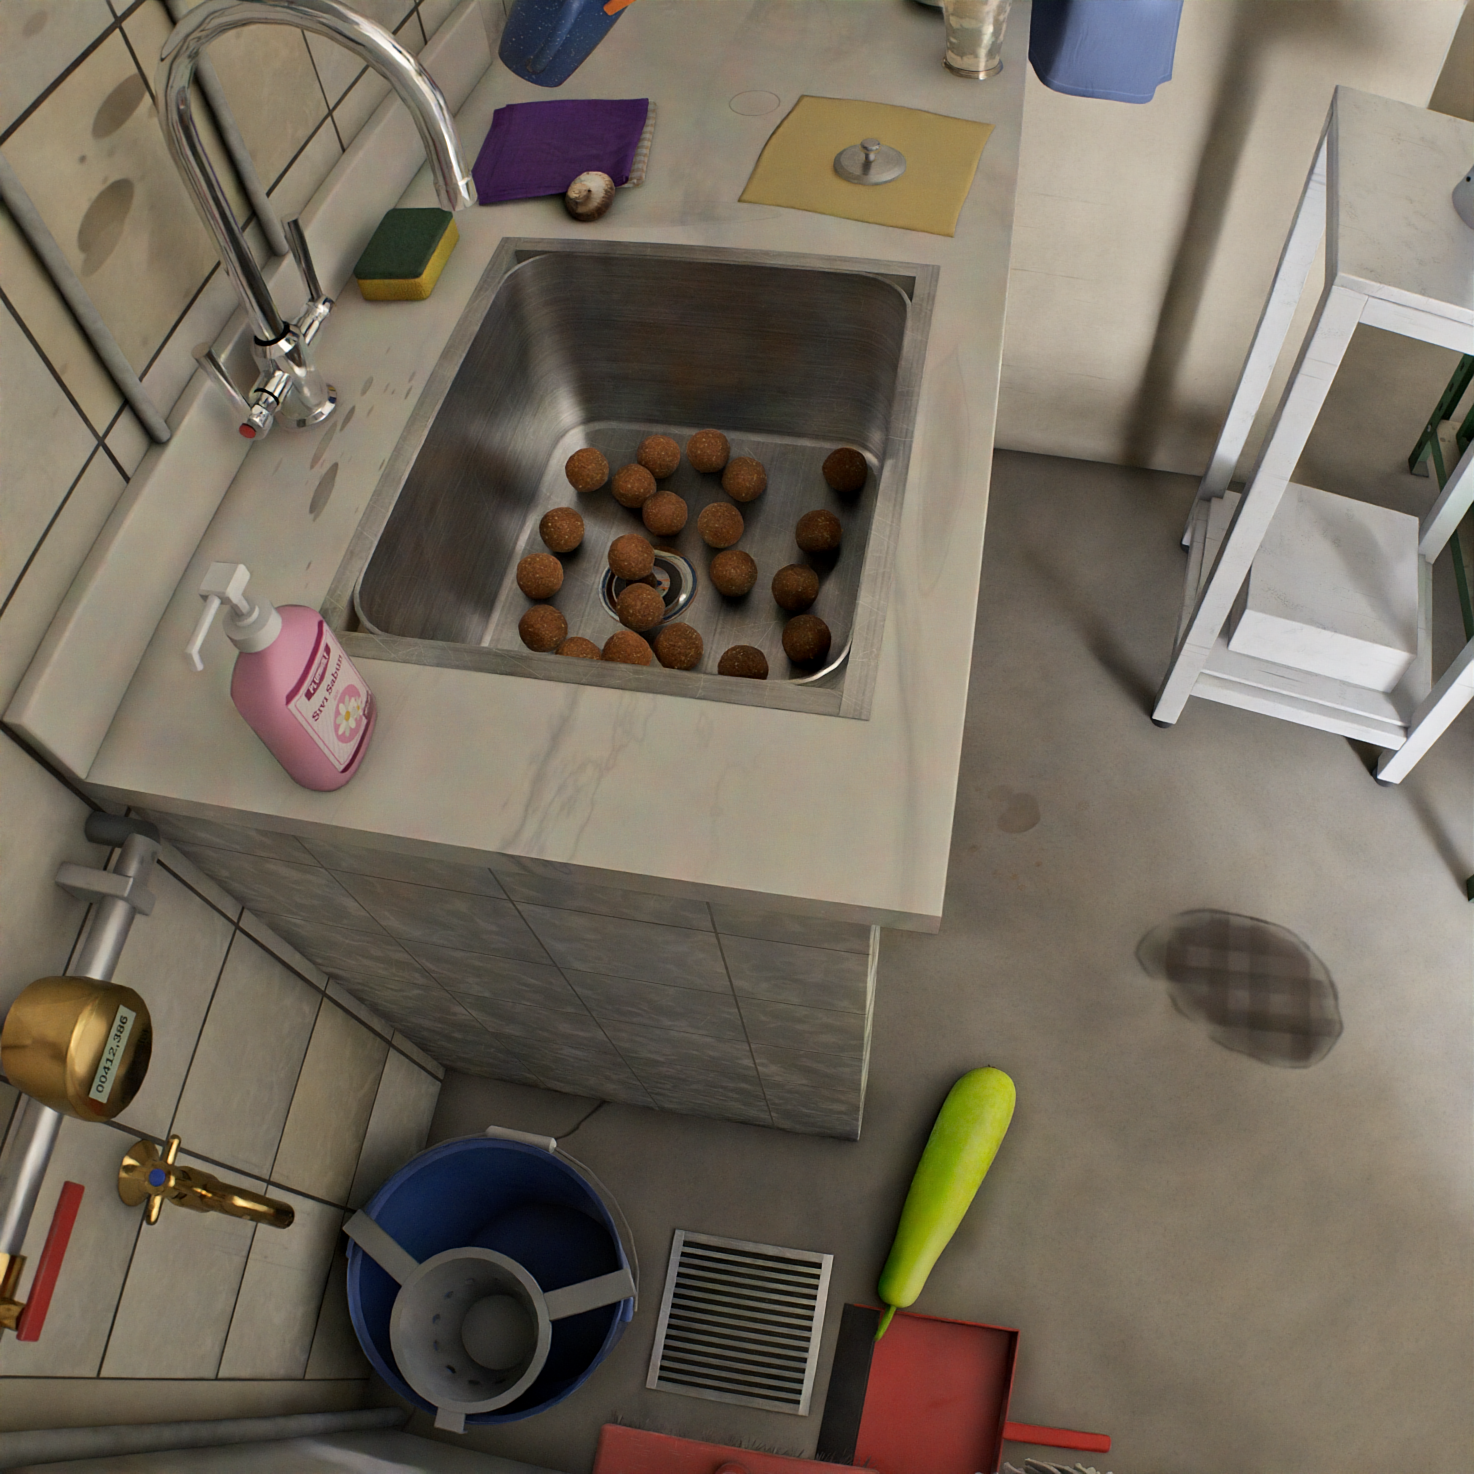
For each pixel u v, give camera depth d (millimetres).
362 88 925
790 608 993
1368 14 1205
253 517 816
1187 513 1940
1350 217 1035
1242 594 1593
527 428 1037
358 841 711
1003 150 1029
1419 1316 1316
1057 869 1627
